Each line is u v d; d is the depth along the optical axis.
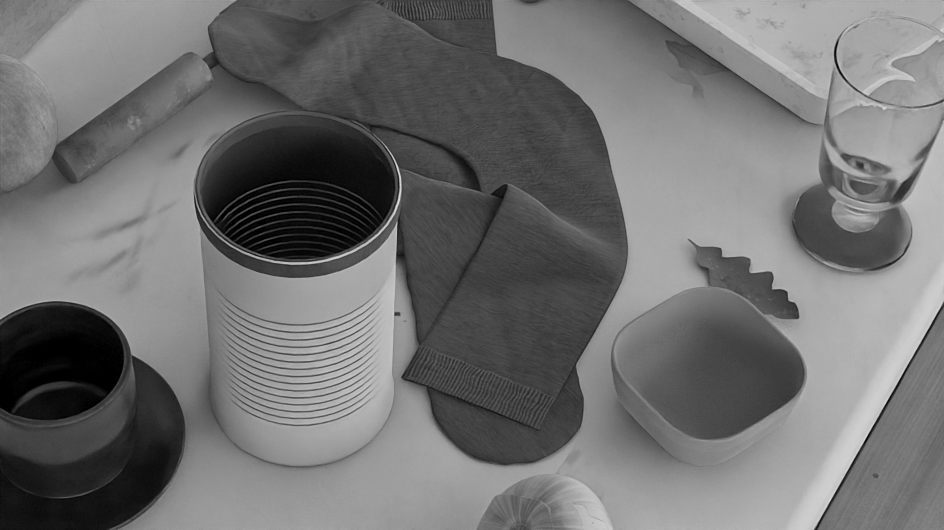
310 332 1.128
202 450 1.225
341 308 1.119
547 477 1.154
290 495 1.209
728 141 1.402
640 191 1.370
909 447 2.163
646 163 1.386
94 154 1.335
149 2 1.457
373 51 1.423
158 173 1.358
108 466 1.184
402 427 1.243
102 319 1.182
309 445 1.206
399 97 1.404
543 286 1.309
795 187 1.379
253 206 1.190
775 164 1.391
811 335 1.302
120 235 1.324
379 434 1.239
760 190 1.376
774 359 1.256
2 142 1.277
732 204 1.367
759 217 1.361
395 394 1.257
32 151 1.292
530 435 1.240
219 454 1.224
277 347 1.138
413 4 1.464
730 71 1.443
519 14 1.468
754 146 1.400
